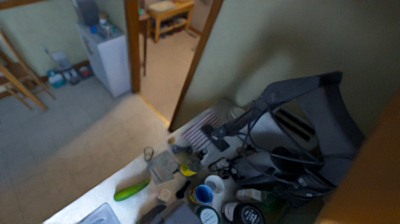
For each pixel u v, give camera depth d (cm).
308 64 52.6
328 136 30.1
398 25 36.2
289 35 52.5
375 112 46.4
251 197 52.2
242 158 62.3
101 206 57.6
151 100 206.5
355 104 48.8
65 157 161.4
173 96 211.6
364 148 13.3
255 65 66.5
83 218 55.8
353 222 8.8
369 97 45.8
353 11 40.0
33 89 209.5
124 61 168.4
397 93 16.9
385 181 9.6
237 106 85.7
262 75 66.4
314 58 50.6
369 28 39.5
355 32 41.5
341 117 29.1
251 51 64.7
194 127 77.4
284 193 41.3
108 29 134.1
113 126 183.2
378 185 9.6
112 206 58.1
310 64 52.2
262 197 53.1
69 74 212.2
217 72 84.1
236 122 54.1
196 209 54.3
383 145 12.1
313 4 44.7
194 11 276.5
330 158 30.6
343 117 29.1
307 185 35.7
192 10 272.9
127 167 66.1
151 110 197.6
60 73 222.6
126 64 173.7
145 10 249.0
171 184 63.0
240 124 52.9
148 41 279.8
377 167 10.8
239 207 48.6
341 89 49.5
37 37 174.3
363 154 12.8
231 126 55.9
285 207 53.6
